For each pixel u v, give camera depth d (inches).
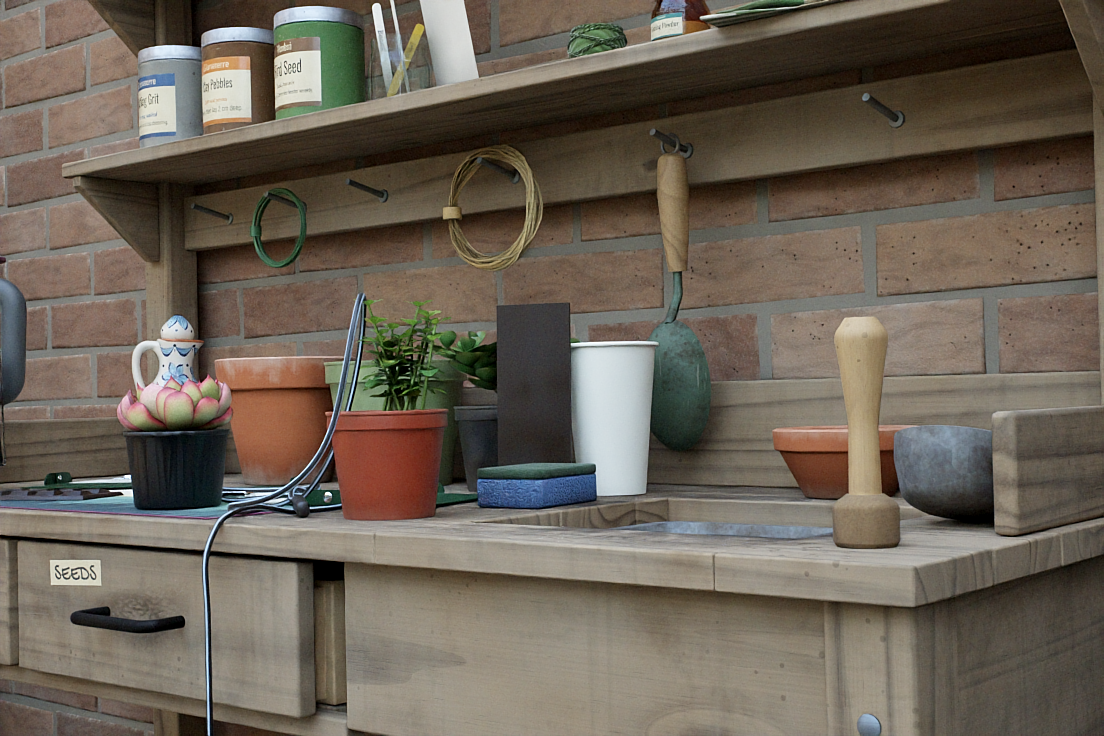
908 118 50.24
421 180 65.07
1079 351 48.08
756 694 33.27
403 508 43.56
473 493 54.76
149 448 48.87
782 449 48.05
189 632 45.27
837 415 52.07
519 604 37.77
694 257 57.65
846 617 31.47
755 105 54.11
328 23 63.35
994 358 50.00
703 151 55.56
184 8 76.47
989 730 33.64
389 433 43.20
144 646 46.75
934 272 51.22
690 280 57.77
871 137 51.13
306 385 62.09
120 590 47.57
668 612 34.80
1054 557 35.39
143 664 46.78
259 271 74.49
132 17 74.88
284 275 73.44
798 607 32.57
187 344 70.82
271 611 42.80
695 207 57.65
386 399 45.27
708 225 57.28
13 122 89.15
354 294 70.06
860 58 50.52
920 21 45.61
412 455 43.51
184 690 45.43
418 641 40.09
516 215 63.61
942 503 36.94
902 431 37.39
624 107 58.15
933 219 51.33
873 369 33.16
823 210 54.02
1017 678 34.95
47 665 50.27
